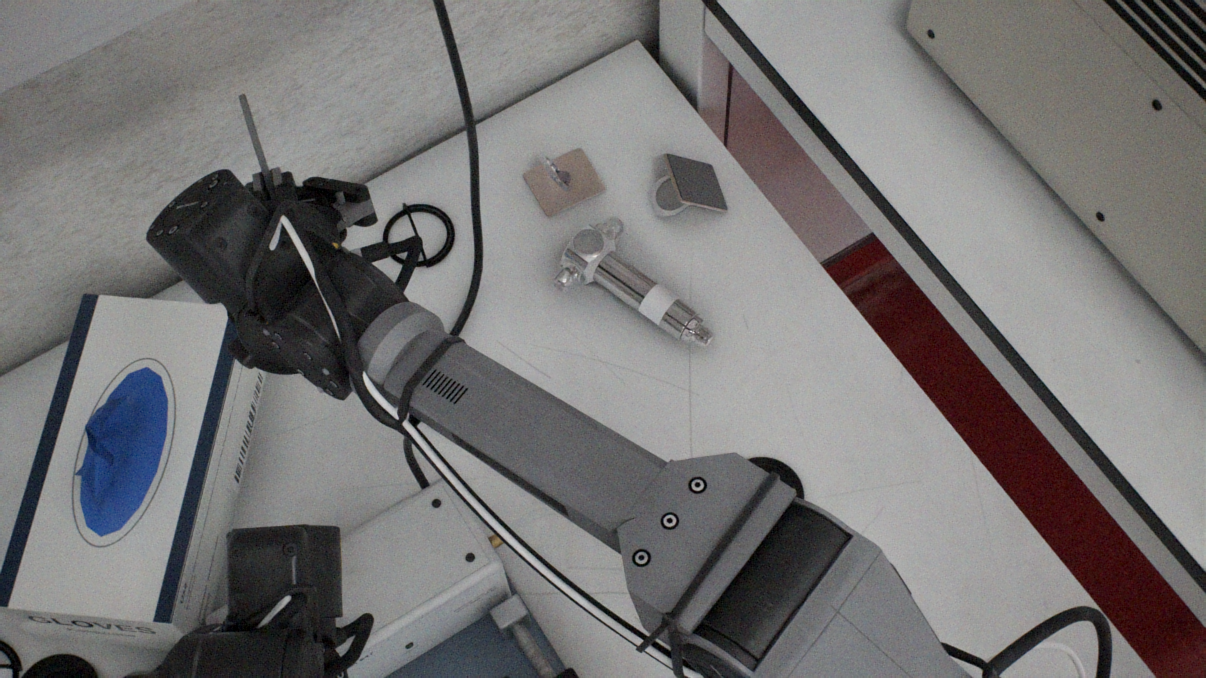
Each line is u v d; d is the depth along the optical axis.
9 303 1.094
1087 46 0.888
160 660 1.044
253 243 0.795
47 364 1.149
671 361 1.137
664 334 1.147
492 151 1.225
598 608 0.717
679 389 1.126
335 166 1.185
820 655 0.646
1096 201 0.962
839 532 0.670
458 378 0.743
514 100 1.252
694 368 1.134
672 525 0.674
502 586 0.991
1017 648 0.686
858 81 1.065
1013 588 1.052
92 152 1.020
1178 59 0.822
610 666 1.034
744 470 0.685
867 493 1.086
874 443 1.103
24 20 0.798
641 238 1.185
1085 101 0.917
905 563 1.062
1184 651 1.780
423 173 1.217
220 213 0.788
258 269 0.788
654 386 1.128
